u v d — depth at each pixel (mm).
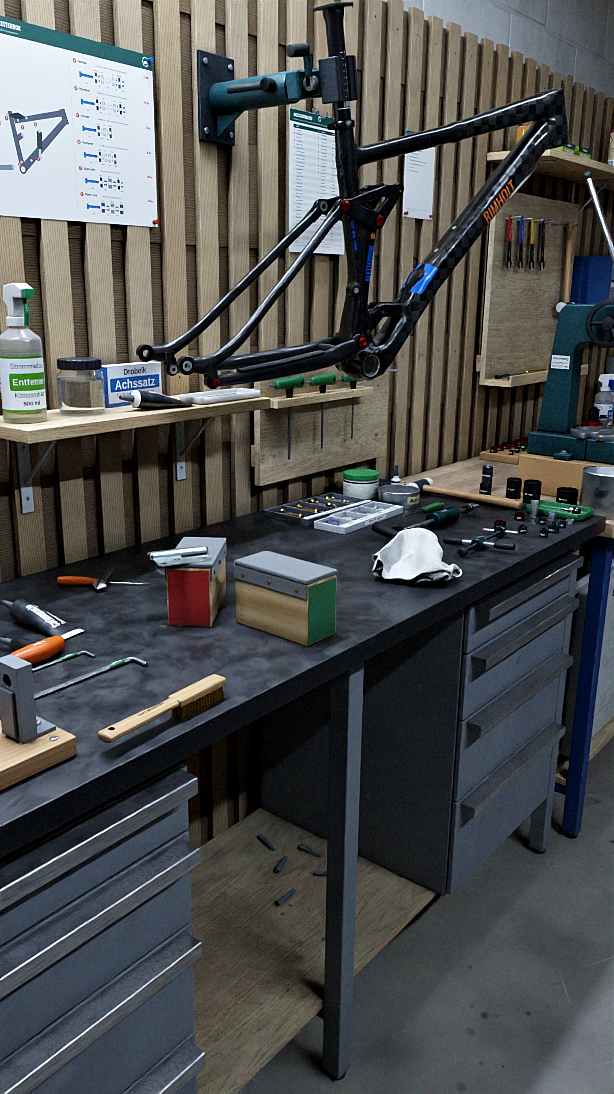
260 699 1170
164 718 1097
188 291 1835
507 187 1855
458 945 2015
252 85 1644
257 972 1700
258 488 2128
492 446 3016
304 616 1308
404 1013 1824
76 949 1054
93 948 1076
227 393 1829
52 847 974
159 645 1318
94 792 967
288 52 1524
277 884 1950
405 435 2602
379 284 2341
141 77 1623
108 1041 1129
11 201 1468
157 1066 1218
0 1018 981
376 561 1608
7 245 1478
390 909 1877
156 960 1155
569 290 3082
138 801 1062
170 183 1722
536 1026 1796
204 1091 1448
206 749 2154
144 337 1743
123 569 1665
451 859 1883
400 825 1951
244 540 1864
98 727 1073
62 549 1692
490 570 1687
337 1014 1617
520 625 1916
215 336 1895
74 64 1511
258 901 1896
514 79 2670
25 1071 990
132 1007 1101
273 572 1329
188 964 1174
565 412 2376
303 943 1777
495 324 2789
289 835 2124
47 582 1588
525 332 2964
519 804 2129
